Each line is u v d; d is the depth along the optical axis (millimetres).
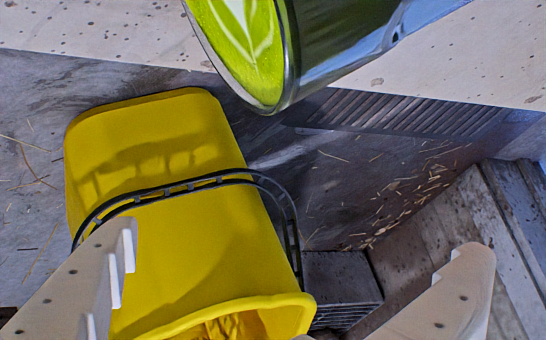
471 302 215
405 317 210
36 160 1973
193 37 438
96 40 418
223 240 1766
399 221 2808
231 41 353
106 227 239
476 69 542
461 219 2692
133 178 1815
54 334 206
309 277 2714
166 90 1922
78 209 1896
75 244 1758
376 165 2475
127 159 1832
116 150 1839
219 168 1847
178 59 447
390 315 2849
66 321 210
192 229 1766
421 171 2588
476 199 2641
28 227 2174
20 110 1824
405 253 2820
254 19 326
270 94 340
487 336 2622
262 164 2283
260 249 1781
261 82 343
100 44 421
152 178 1818
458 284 220
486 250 233
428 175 2621
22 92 1783
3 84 1747
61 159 1994
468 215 2677
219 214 1795
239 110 2065
